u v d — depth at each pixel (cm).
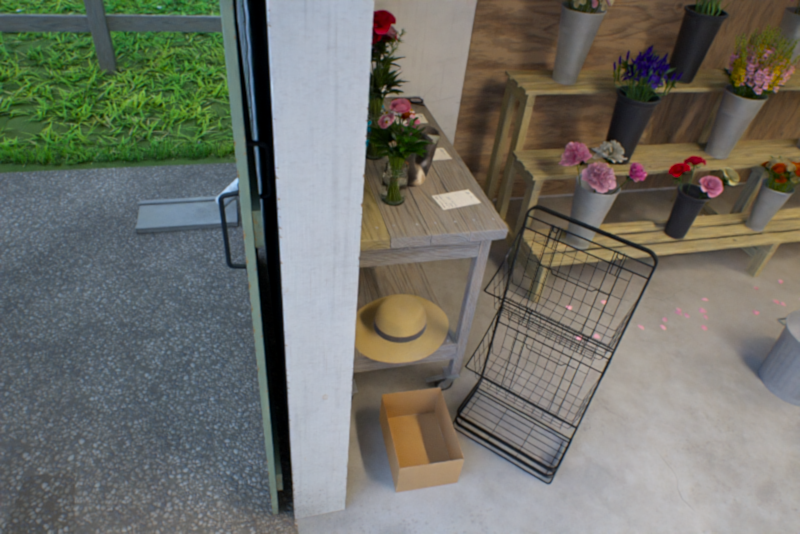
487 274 288.6
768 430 228.1
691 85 282.7
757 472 212.5
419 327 206.9
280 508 185.5
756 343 267.0
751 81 261.1
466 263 294.0
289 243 113.2
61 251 272.9
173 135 368.4
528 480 201.4
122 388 215.8
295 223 110.6
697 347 261.3
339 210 111.2
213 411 211.6
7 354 223.2
